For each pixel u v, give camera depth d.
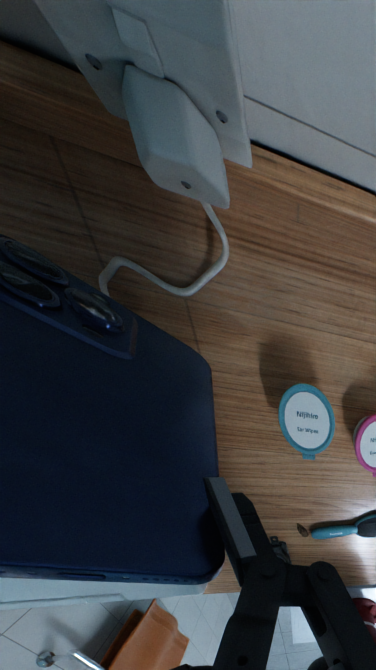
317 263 0.280
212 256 0.261
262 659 0.057
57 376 0.076
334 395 0.372
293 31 0.132
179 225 0.244
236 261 0.267
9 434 0.062
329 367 0.348
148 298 0.271
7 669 0.443
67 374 0.078
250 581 0.069
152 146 0.125
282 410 0.328
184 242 0.252
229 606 1.725
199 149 0.131
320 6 0.122
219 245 0.257
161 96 0.117
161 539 0.075
